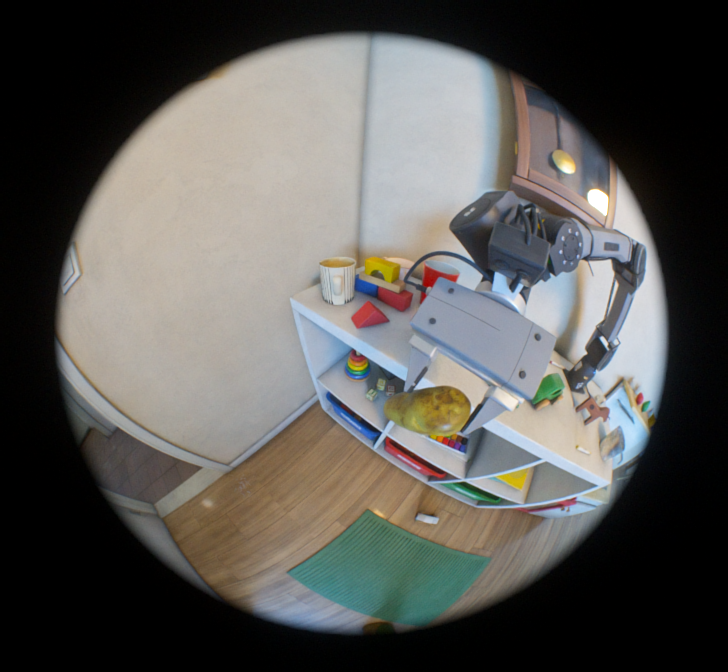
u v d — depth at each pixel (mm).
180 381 304
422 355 155
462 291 147
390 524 468
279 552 277
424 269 370
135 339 163
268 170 255
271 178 276
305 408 932
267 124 153
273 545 304
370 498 587
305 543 357
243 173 217
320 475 667
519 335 108
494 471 274
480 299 136
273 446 750
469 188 304
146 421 193
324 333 590
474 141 193
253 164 217
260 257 387
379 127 296
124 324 128
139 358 179
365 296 456
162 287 201
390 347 320
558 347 320
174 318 252
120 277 92
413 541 377
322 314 388
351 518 499
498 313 124
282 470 656
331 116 225
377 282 416
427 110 179
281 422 807
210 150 116
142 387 189
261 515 430
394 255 595
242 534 298
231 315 393
